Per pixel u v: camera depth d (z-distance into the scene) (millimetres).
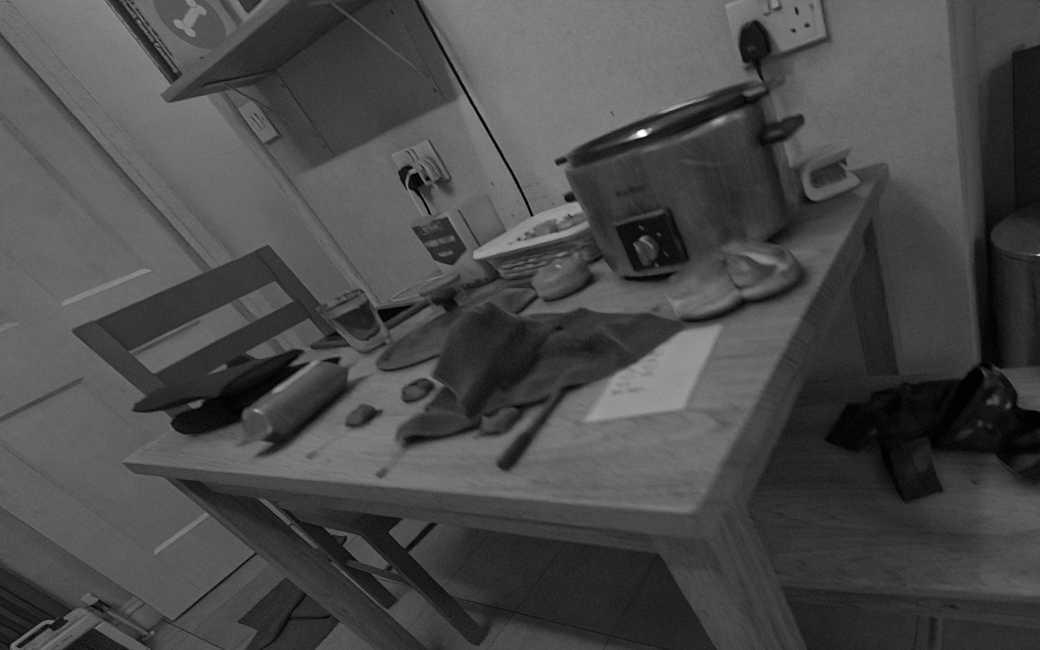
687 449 413
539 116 1082
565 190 1170
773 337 512
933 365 1099
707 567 433
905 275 1003
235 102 1382
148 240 1874
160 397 838
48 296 1681
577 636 1278
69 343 1717
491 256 1002
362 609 1208
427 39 1069
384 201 1404
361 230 1512
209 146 2112
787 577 655
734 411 433
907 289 1019
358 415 685
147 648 1771
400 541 1860
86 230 1753
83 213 1751
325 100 1265
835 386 939
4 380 1606
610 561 1443
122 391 1815
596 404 519
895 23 776
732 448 399
